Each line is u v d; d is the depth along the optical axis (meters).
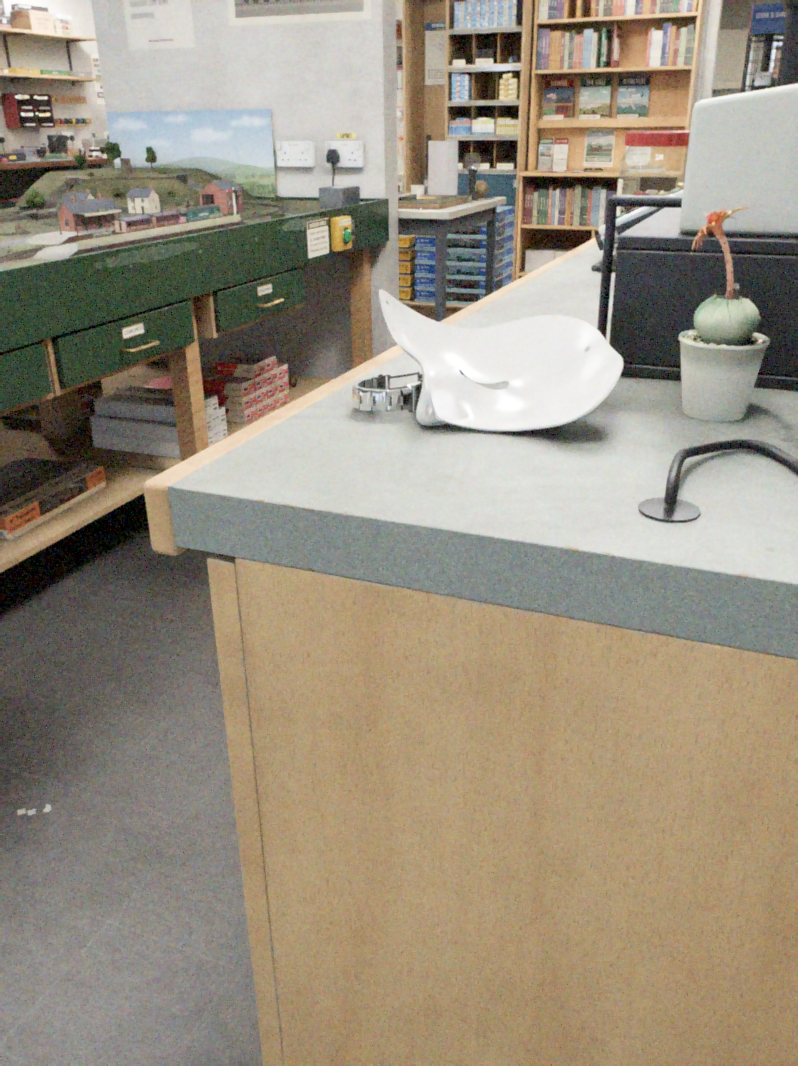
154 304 2.149
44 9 7.569
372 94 3.161
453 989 0.559
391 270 3.435
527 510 0.452
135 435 2.729
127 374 3.629
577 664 0.434
